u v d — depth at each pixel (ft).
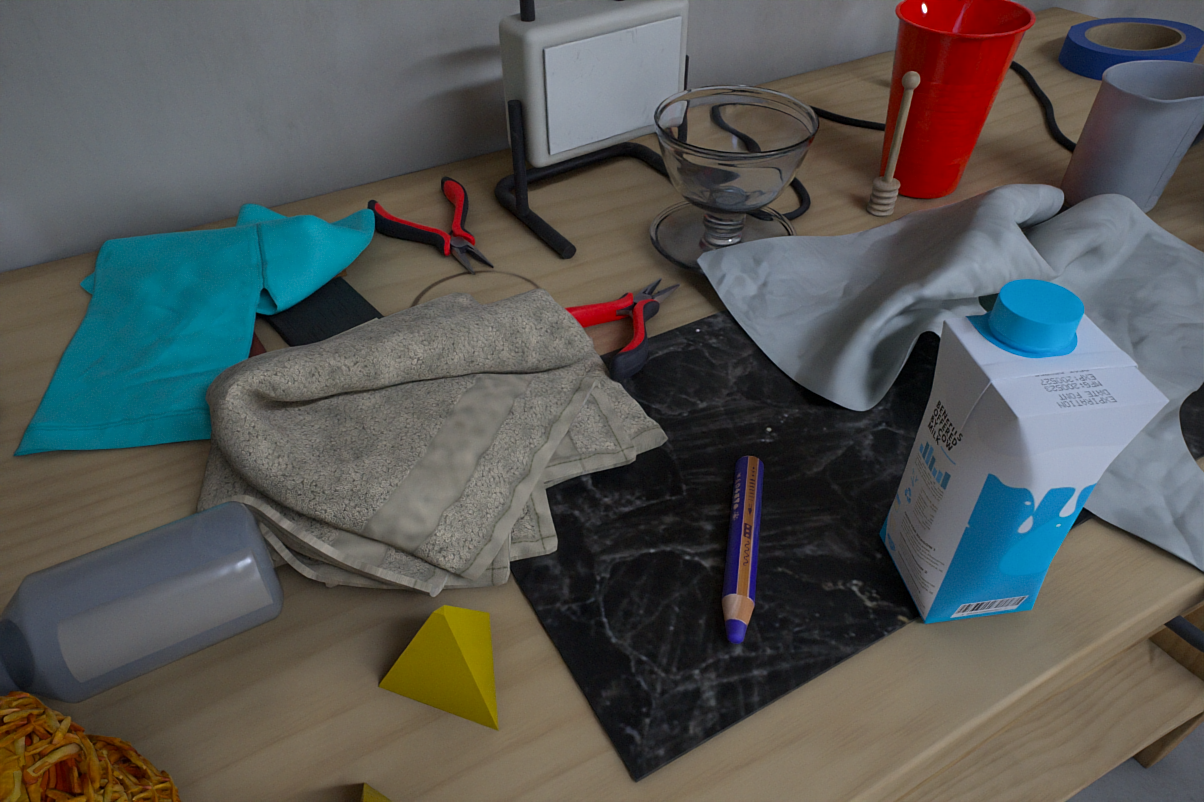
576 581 1.327
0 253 2.015
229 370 1.501
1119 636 1.282
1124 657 3.689
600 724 1.163
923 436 1.159
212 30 1.952
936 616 1.240
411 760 1.130
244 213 2.088
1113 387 0.995
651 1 1.962
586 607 1.291
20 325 1.870
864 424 1.585
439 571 1.307
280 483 1.289
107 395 1.663
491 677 1.205
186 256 1.894
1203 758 4.108
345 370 1.373
